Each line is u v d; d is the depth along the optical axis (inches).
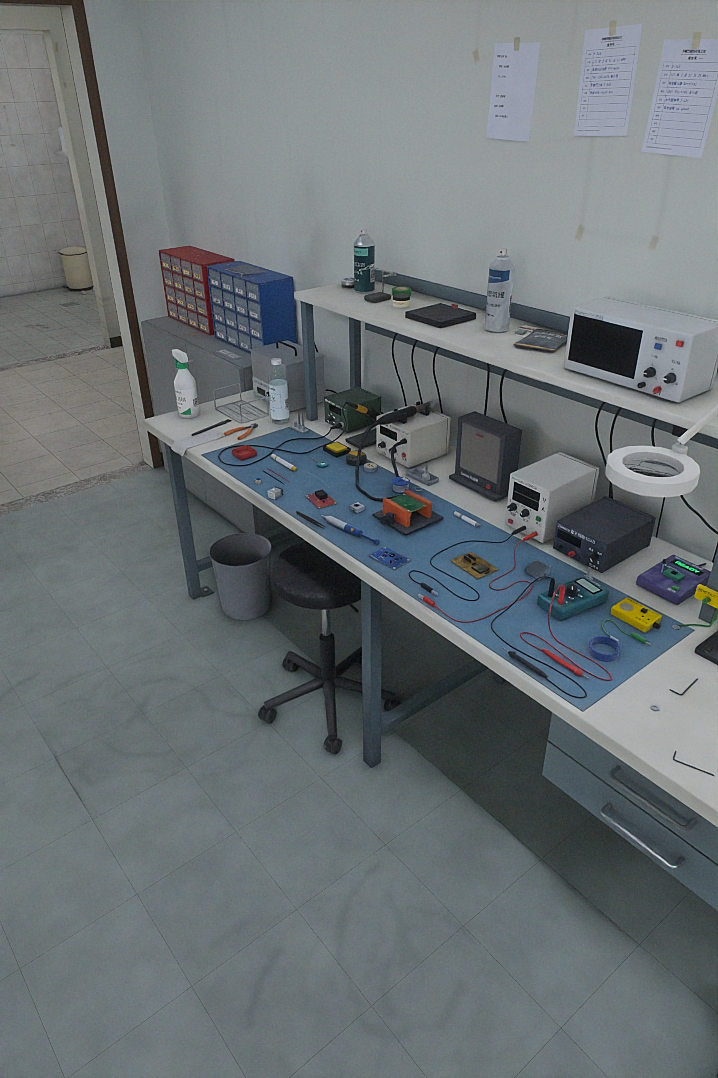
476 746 94.95
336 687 104.40
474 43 78.59
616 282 74.99
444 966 71.96
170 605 121.15
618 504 77.19
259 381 111.60
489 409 94.31
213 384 125.14
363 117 94.44
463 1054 65.66
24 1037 67.50
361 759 93.45
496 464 83.85
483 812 86.57
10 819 86.95
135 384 154.98
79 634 115.28
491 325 81.06
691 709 57.40
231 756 94.22
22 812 87.73
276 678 106.15
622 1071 64.47
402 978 71.08
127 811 87.53
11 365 222.53
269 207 116.41
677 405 63.06
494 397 92.96
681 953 72.77
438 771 91.67
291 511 83.97
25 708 102.04
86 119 130.77
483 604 68.83
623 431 80.13
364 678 85.66
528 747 94.69
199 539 138.15
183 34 118.83
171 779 91.34
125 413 190.02
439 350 97.06
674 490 48.97
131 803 88.47
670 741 54.73
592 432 83.28
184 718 99.90
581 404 83.17
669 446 76.50
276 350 109.99
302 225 111.46
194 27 115.93
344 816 86.39
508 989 70.12
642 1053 65.60
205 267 125.82
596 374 68.05
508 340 78.87
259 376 111.10
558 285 80.35
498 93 78.29
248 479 90.75
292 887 79.06
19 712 101.43
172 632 115.29
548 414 87.25
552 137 75.19
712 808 49.93
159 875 80.53
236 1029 67.63
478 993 69.86
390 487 88.42
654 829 58.36
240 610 116.42
